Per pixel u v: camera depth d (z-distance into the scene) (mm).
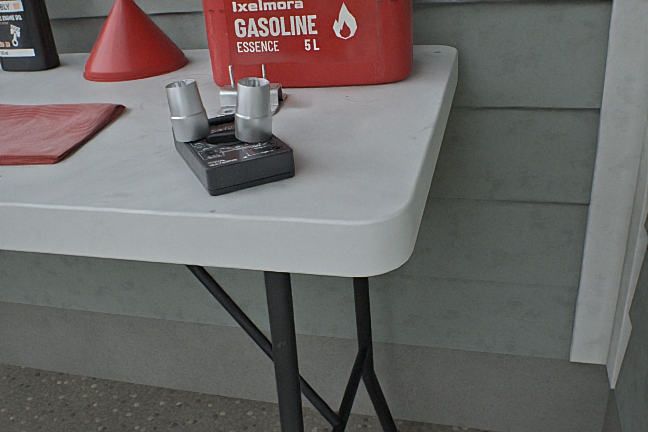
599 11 835
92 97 774
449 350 1153
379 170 499
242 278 1193
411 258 1074
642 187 871
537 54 877
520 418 1183
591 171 930
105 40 851
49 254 1296
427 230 1047
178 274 1228
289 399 647
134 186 506
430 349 1162
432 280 1092
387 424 1150
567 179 944
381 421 1149
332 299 1159
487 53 894
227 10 708
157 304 1272
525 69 889
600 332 1037
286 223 436
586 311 1026
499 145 951
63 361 1444
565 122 913
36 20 915
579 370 1102
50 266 1308
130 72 839
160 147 586
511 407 1177
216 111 678
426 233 1049
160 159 558
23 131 648
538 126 925
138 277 1257
